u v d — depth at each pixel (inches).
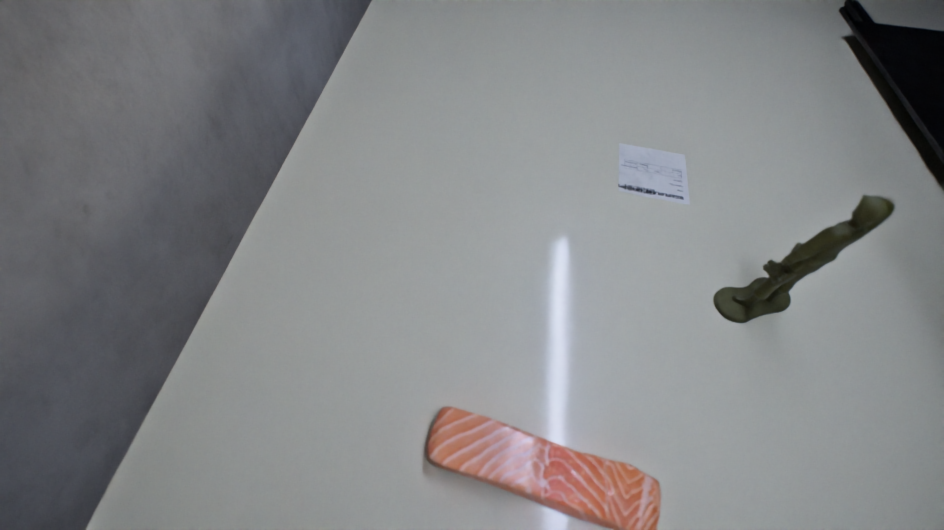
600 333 15.15
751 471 12.86
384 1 27.32
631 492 11.81
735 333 15.39
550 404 13.69
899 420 13.91
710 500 12.37
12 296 12.58
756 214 18.63
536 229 17.61
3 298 12.35
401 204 18.03
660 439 13.25
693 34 26.80
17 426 13.20
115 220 15.69
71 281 14.32
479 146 20.23
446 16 26.65
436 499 12.08
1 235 12.08
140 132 16.27
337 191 18.27
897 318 16.04
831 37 27.37
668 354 14.82
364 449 12.71
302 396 13.48
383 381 13.85
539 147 20.38
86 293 14.92
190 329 20.61
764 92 23.69
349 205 17.87
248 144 23.36
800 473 12.89
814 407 14.02
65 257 14.01
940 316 16.18
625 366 14.51
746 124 22.06
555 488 11.52
